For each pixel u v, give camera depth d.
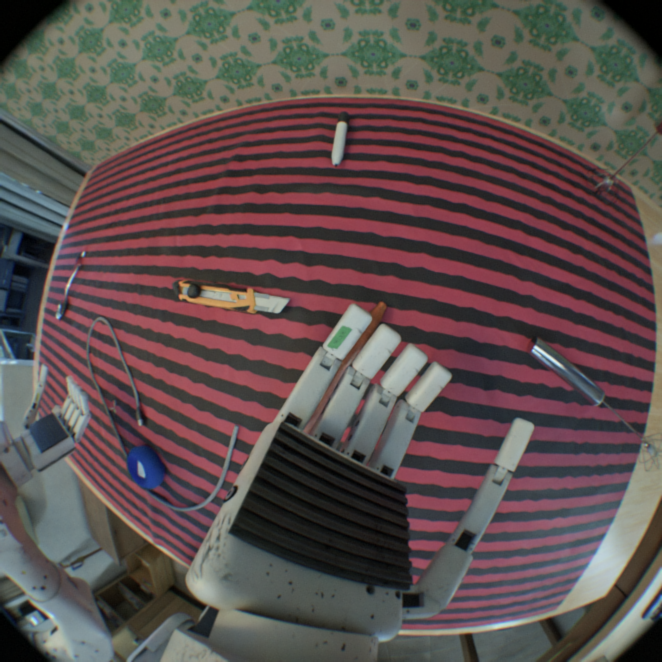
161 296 0.335
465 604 0.208
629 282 0.210
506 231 0.258
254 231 0.315
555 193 0.246
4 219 0.835
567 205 0.241
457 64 0.200
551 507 0.209
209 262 0.323
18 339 1.943
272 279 0.300
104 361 0.354
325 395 0.255
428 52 0.195
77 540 0.689
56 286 0.438
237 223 0.318
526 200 0.255
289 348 0.290
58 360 0.402
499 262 0.257
